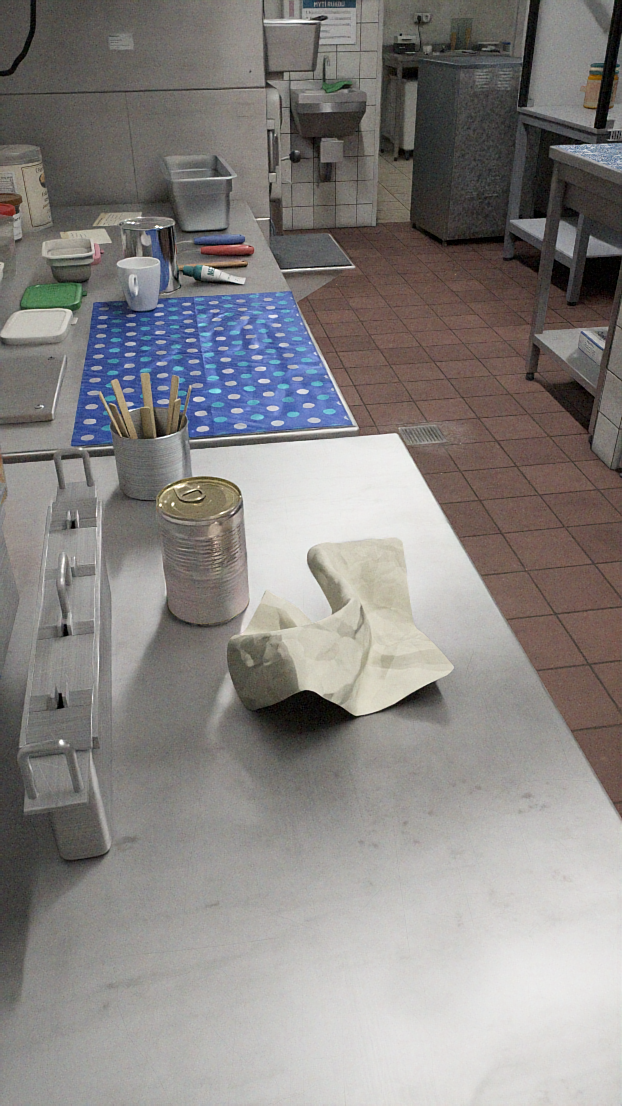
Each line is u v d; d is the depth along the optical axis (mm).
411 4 7990
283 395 1157
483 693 661
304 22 2249
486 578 2308
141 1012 456
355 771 596
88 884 522
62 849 527
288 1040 443
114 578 797
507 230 4968
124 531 867
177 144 2231
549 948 484
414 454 2936
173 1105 417
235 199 2329
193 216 1942
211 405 1131
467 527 2530
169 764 603
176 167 2175
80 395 1164
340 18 5130
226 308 1483
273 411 1113
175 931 495
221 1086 424
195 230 1965
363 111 5117
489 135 5027
